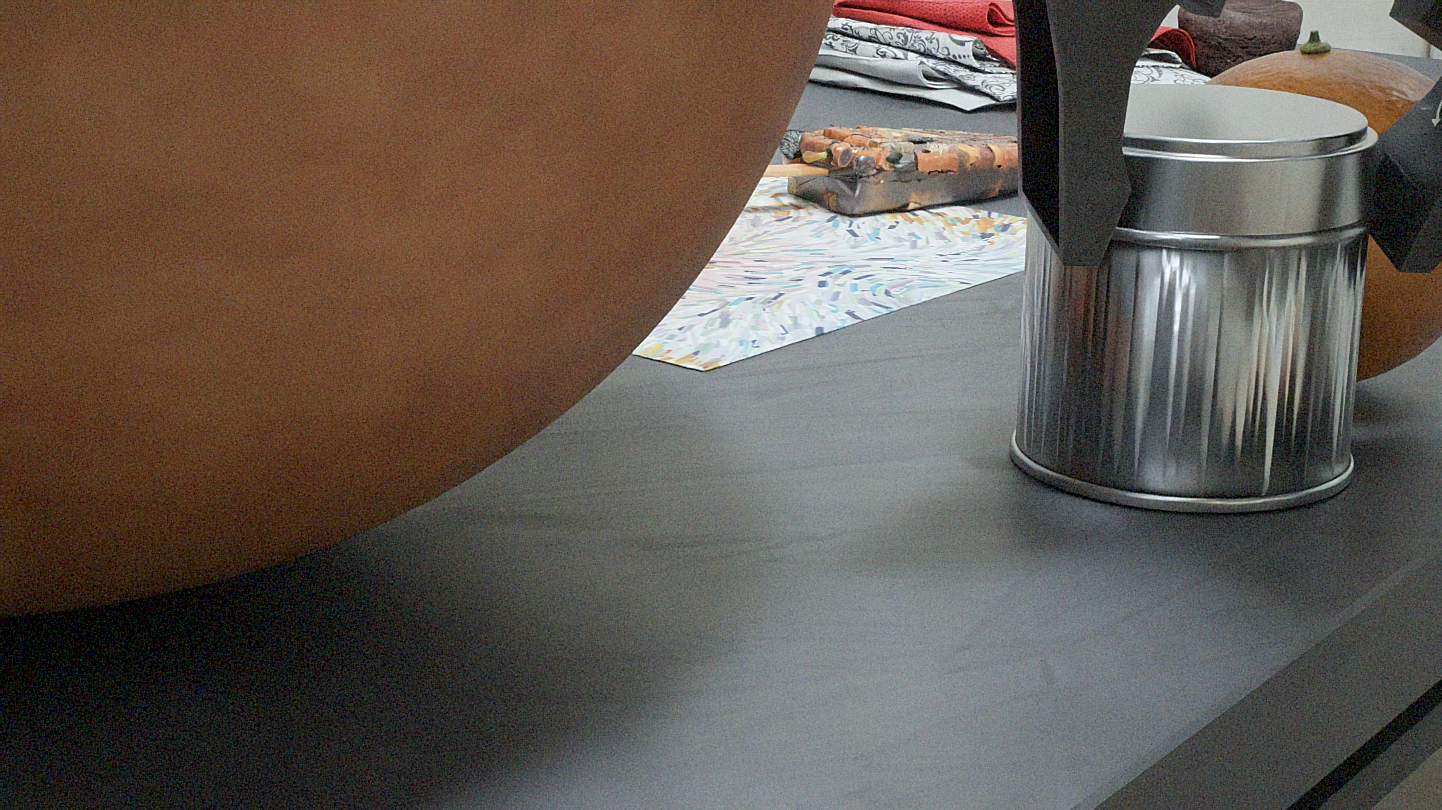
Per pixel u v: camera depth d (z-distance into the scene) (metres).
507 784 0.462
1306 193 0.589
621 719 0.489
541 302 0.463
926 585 0.559
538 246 0.452
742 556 0.573
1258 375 0.598
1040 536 0.589
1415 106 0.623
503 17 0.420
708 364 0.713
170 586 0.493
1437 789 1.408
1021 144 0.591
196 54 0.394
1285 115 0.615
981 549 0.580
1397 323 0.669
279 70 0.401
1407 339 0.675
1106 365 0.604
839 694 0.502
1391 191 0.623
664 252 0.489
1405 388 0.706
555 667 0.512
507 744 0.478
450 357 0.456
